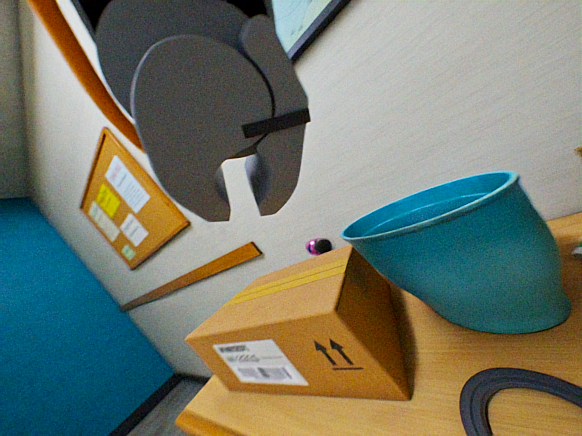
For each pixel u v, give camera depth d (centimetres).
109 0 6.9
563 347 13.9
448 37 26.9
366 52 31.3
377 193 38.3
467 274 14.0
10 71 83.0
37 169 122.6
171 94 5.8
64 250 150.3
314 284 22.5
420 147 32.7
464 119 29.1
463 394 13.6
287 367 19.5
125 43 5.4
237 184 53.6
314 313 16.2
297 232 50.5
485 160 29.7
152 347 150.5
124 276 123.5
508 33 24.5
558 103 24.8
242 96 6.5
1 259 127.2
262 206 13.1
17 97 92.4
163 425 111.5
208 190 9.8
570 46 22.9
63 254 148.6
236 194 55.1
